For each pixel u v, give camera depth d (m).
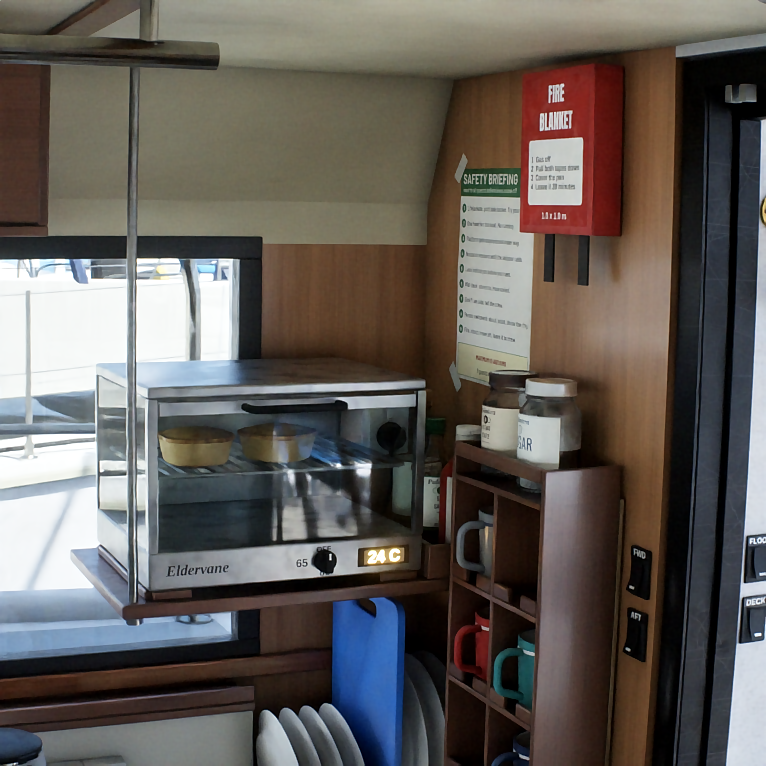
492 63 1.791
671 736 1.590
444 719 1.945
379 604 1.944
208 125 1.929
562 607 1.640
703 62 1.500
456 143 2.031
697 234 1.526
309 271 2.061
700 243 1.522
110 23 1.388
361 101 1.995
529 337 1.858
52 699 1.968
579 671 1.661
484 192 1.958
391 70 1.910
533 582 1.752
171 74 1.870
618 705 1.682
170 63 1.189
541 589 1.626
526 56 1.700
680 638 1.574
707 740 1.596
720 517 1.571
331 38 1.569
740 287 1.538
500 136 1.911
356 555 1.799
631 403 1.645
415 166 2.082
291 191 2.029
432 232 2.112
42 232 1.555
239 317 2.024
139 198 1.948
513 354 1.898
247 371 1.855
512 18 1.375
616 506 1.654
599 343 1.705
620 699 1.678
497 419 1.758
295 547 1.764
